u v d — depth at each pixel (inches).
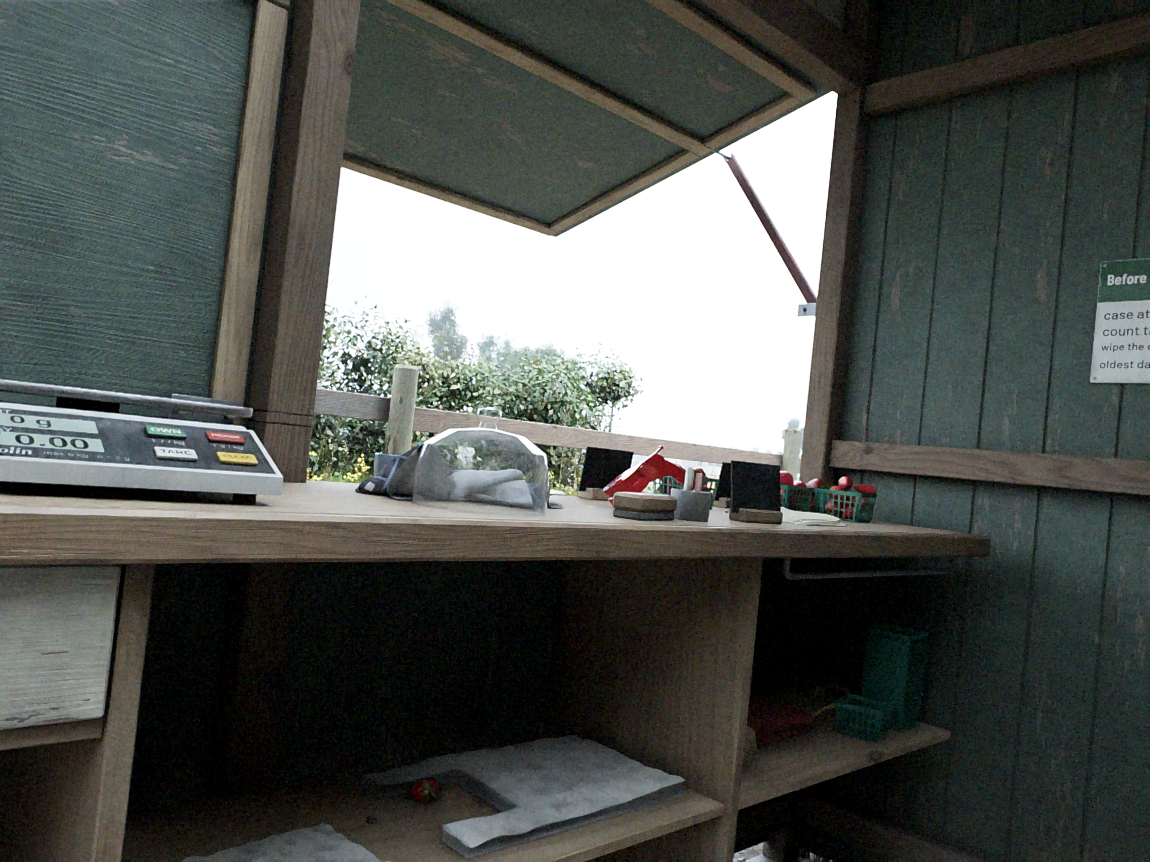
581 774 54.03
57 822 32.48
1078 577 72.37
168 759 47.59
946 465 79.44
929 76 84.19
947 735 75.57
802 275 96.16
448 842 44.44
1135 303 71.00
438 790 51.39
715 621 55.79
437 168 102.88
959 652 79.00
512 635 63.80
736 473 57.78
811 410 89.09
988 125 81.39
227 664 48.97
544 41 81.51
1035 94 78.58
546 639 66.11
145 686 46.58
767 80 89.98
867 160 90.22
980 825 76.15
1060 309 75.34
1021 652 75.05
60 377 44.26
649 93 90.84
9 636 27.11
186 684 48.03
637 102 92.30
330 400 112.76
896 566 83.90
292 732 52.40
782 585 87.44
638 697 59.90
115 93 45.29
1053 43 76.08
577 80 86.75
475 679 61.69
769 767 61.56
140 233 46.46
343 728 54.88
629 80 88.38
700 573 57.02
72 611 28.27
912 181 86.42
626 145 100.65
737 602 54.70
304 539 32.01
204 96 48.32
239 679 47.91
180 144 47.60
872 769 83.74
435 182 106.10
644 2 77.20
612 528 43.05
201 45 48.07
